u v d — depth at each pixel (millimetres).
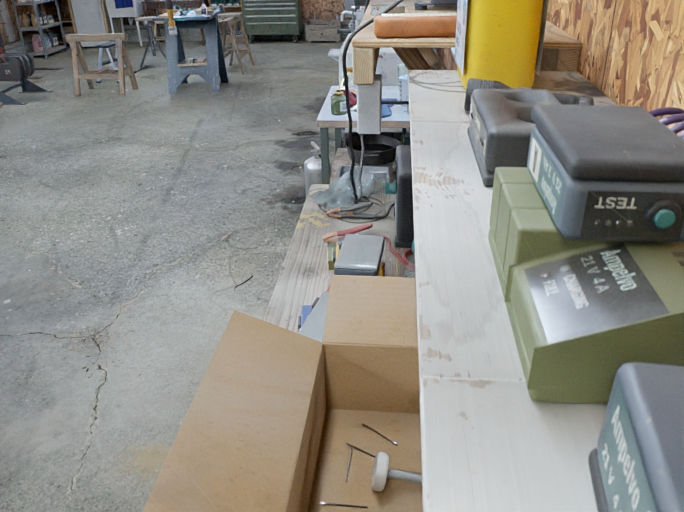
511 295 374
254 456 624
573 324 305
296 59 9003
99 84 7884
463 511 258
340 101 3087
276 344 784
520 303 346
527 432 298
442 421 306
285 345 789
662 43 696
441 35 1052
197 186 4620
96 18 10192
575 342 293
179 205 4309
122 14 10127
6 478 2156
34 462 2225
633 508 208
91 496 2087
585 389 307
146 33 10838
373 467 765
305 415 700
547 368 303
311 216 1880
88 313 3110
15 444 2305
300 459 661
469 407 315
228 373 709
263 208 4231
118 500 2072
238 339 765
